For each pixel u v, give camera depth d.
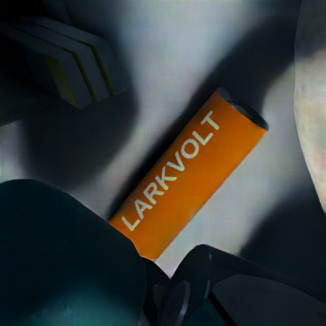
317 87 0.138
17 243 0.071
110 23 0.135
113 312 0.079
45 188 0.078
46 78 0.096
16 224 0.073
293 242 0.176
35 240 0.072
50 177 0.149
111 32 0.136
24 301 0.071
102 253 0.078
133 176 0.154
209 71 0.146
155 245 0.147
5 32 0.104
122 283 0.080
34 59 0.096
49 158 0.147
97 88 0.090
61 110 0.142
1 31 0.105
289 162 0.163
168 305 0.082
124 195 0.156
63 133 0.145
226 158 0.140
